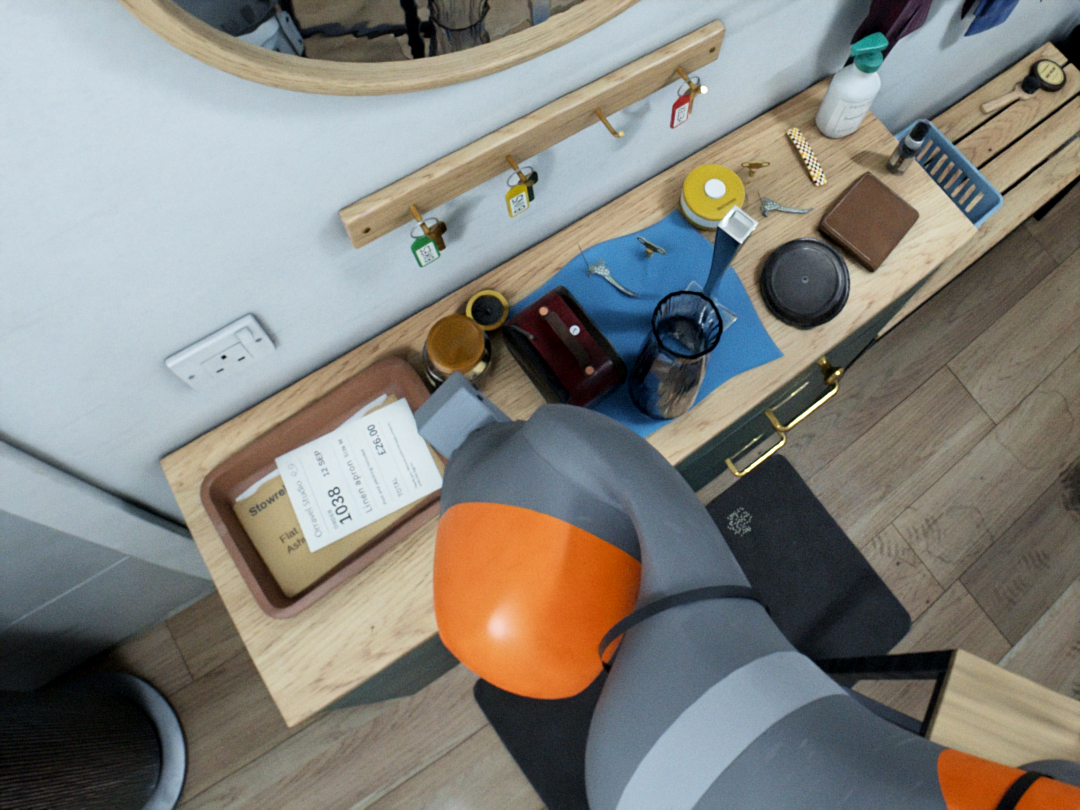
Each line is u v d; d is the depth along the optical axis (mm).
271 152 624
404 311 972
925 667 958
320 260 778
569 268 1044
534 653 453
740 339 1031
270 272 739
